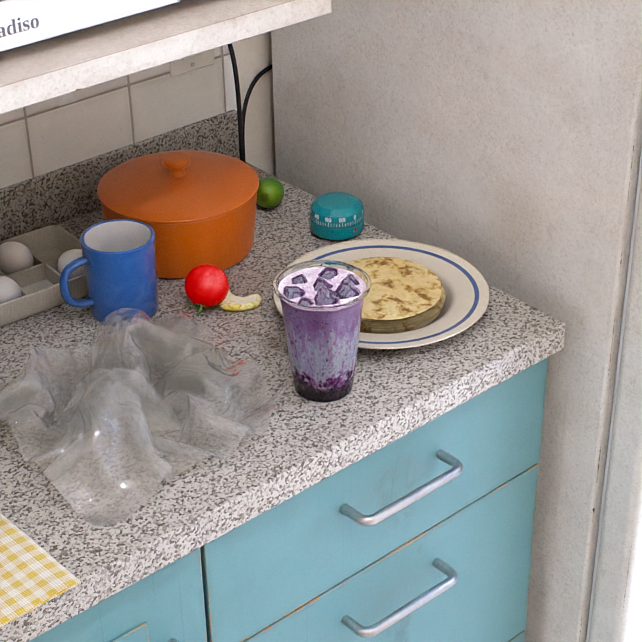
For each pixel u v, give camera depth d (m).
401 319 1.549
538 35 1.520
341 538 1.490
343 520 1.479
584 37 1.473
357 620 1.570
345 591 1.532
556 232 1.605
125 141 1.828
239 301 1.611
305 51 1.839
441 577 1.651
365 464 1.467
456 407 1.536
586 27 1.466
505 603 1.775
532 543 1.761
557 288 1.636
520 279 1.679
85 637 1.287
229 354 1.533
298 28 1.833
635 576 1.734
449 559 1.647
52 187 1.770
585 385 1.658
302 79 1.864
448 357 1.521
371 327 1.552
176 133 1.868
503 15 1.549
